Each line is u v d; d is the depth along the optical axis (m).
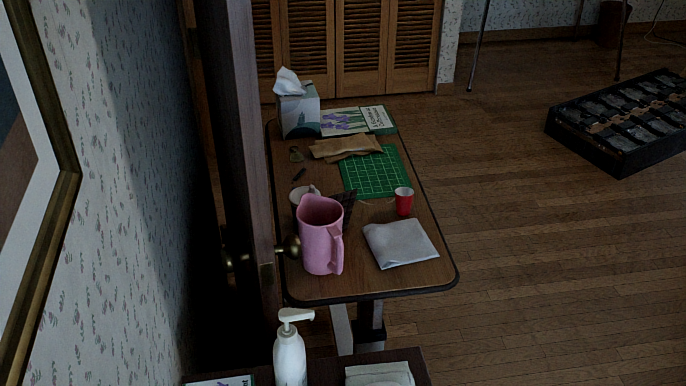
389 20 3.335
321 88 3.527
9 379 0.409
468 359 2.143
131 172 0.918
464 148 3.192
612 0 4.153
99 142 0.752
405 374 1.106
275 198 1.577
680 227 2.701
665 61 4.023
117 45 0.901
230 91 1.030
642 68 3.938
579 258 2.545
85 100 0.707
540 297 2.373
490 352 2.167
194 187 1.708
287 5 3.207
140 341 0.869
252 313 1.625
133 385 0.803
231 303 2.345
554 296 2.377
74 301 0.602
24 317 0.448
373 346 1.474
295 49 3.361
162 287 1.080
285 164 1.692
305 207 1.343
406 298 2.368
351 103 3.560
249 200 1.059
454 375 2.090
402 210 1.500
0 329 0.419
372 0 3.262
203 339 1.581
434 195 2.878
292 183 1.623
